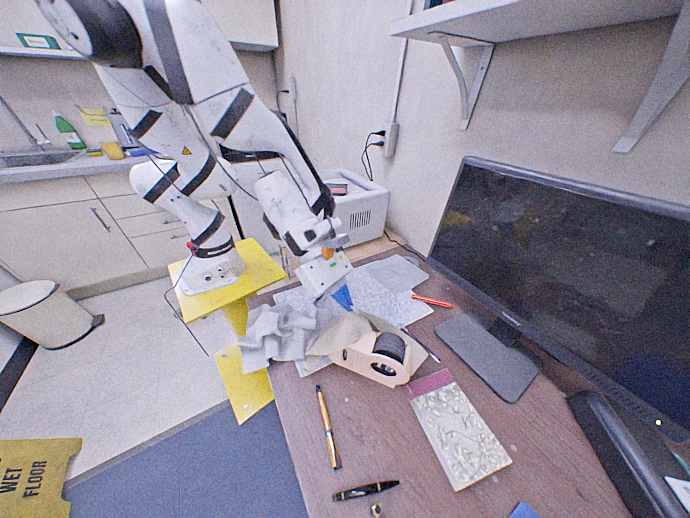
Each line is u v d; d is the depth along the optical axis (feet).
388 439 1.340
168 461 2.983
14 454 2.498
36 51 3.703
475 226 1.576
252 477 2.874
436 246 1.940
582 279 1.156
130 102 1.313
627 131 1.310
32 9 3.808
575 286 1.189
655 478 1.070
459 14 1.192
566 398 1.521
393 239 3.374
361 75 3.151
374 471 1.225
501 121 1.872
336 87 3.751
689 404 0.969
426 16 1.343
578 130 1.508
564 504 1.139
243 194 5.253
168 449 3.082
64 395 3.599
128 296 5.338
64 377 3.822
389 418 1.427
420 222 3.003
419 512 1.108
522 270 1.394
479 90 1.944
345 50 3.287
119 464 2.950
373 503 1.129
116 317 4.842
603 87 1.365
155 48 0.991
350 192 3.170
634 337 1.054
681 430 1.013
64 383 3.745
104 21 0.874
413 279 2.486
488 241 1.527
